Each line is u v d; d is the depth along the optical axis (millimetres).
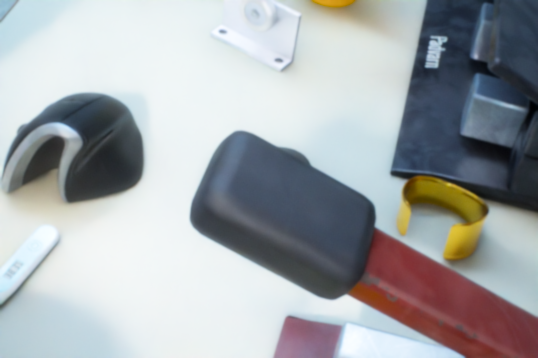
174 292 587
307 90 755
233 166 433
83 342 551
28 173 632
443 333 452
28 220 617
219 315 578
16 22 779
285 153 456
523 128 674
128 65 752
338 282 432
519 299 615
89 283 584
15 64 737
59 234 611
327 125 726
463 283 470
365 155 705
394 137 724
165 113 714
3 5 2330
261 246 428
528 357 458
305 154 698
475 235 625
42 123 603
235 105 730
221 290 593
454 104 745
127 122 665
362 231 446
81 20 791
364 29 831
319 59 789
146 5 819
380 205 667
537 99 634
